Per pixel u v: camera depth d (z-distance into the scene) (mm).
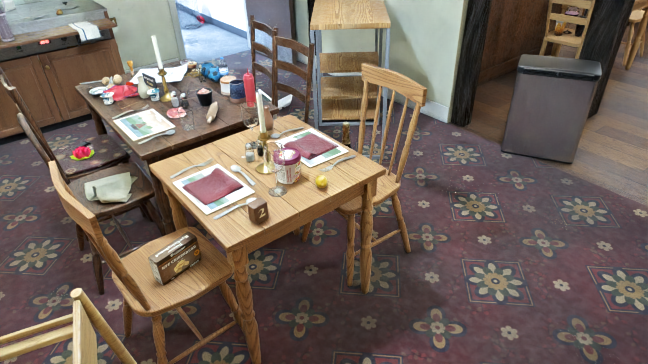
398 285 2359
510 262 2470
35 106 3743
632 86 4315
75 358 1073
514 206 2871
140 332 2172
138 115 2412
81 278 2480
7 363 2060
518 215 2797
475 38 3373
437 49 3637
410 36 3805
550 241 2596
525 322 2145
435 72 3737
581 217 2762
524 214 2803
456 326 2138
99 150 2711
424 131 3727
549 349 2023
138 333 2168
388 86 2261
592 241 2585
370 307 2247
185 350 2080
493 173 3186
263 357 2036
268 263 2525
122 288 1790
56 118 3877
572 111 3055
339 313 2223
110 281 2454
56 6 3857
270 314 2232
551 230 2673
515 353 2012
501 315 2182
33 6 3896
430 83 3822
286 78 4793
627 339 2054
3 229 2856
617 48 3564
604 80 3682
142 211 2879
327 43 4703
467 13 3350
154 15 4698
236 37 6060
